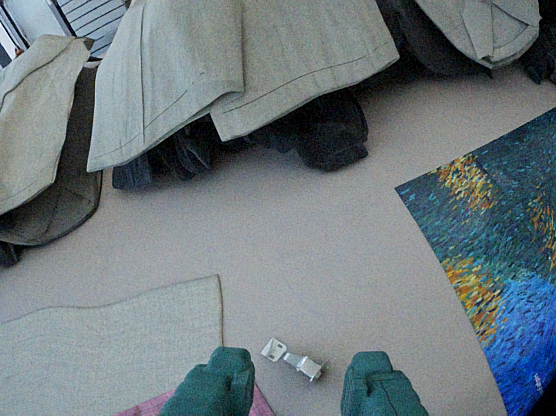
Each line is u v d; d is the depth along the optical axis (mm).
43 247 431
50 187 457
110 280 360
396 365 220
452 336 215
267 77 313
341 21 309
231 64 303
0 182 378
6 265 422
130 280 352
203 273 332
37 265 412
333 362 240
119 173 426
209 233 362
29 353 320
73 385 282
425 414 104
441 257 261
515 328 190
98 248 396
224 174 410
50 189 453
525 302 198
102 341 310
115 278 360
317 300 280
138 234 391
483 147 313
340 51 312
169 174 440
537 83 335
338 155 350
